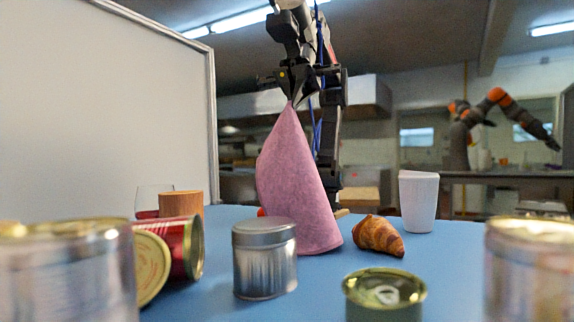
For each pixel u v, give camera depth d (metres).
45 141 0.592
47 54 0.593
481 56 4.016
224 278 0.344
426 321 0.246
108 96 0.698
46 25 0.591
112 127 0.706
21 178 0.561
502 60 4.323
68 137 0.627
